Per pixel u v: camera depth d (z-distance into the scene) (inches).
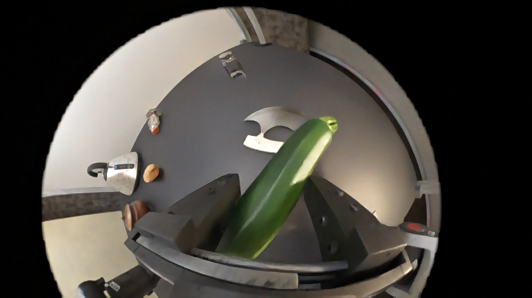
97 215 15.85
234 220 3.63
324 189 2.49
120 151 15.70
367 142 4.55
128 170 12.39
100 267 10.86
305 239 7.44
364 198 5.41
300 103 6.33
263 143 7.31
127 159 12.06
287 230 7.87
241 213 3.57
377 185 4.70
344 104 4.62
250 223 3.37
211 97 9.14
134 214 10.52
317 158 3.07
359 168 5.36
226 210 3.13
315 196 2.74
